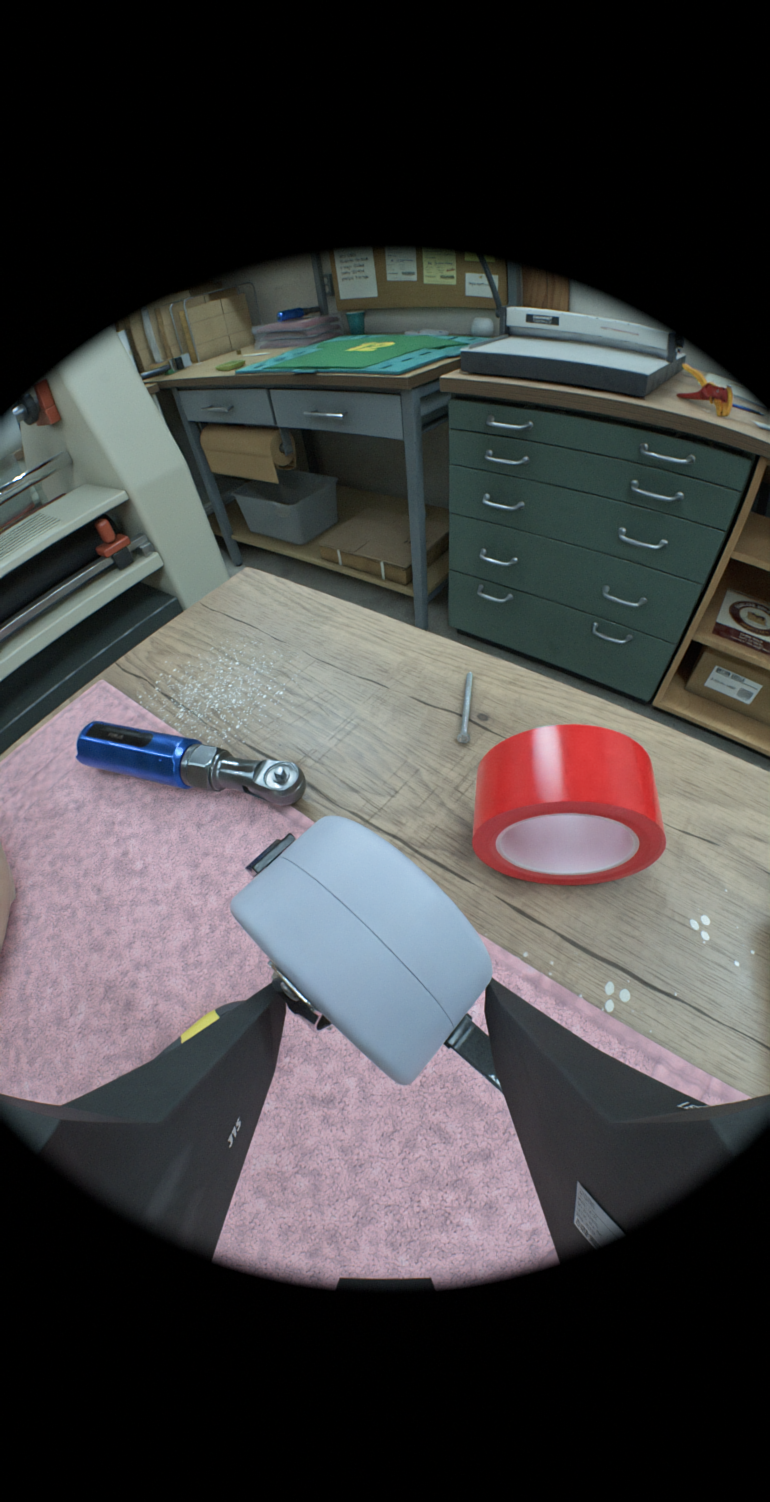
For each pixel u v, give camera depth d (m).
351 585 2.101
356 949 0.083
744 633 1.182
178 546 0.604
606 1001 0.265
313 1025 0.092
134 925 0.316
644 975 0.270
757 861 0.303
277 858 0.108
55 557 0.533
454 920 0.090
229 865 0.338
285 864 0.100
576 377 0.927
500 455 1.161
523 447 1.109
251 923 0.089
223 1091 0.075
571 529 1.194
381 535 1.854
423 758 0.385
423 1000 0.085
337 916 0.086
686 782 0.347
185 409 1.679
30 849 0.363
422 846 0.338
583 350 0.983
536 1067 0.080
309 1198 0.215
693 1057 0.239
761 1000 0.251
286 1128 0.237
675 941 0.280
